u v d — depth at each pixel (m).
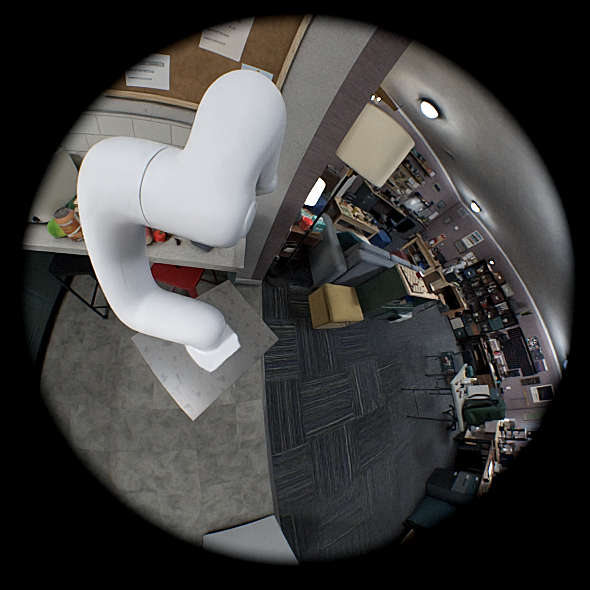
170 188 0.085
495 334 3.063
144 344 0.336
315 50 0.231
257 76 0.068
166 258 0.444
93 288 0.830
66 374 0.530
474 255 3.753
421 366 2.300
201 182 0.089
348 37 0.194
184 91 0.272
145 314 0.173
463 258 4.070
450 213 4.413
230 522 0.558
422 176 3.387
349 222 2.578
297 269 1.934
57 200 0.251
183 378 0.350
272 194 0.699
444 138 1.698
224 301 0.501
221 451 0.812
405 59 0.728
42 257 0.457
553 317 1.388
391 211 4.484
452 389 1.266
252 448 0.904
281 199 0.732
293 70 0.281
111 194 0.075
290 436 1.056
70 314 0.674
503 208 1.600
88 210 0.076
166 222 0.101
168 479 0.573
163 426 0.731
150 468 0.560
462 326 3.723
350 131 0.500
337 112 0.401
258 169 0.109
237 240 0.136
